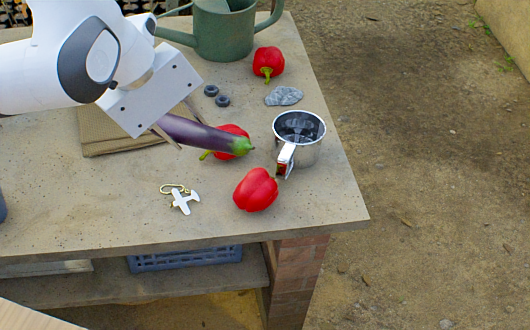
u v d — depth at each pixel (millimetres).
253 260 1593
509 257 2121
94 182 1185
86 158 1226
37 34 632
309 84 1473
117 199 1164
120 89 801
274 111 1391
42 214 1113
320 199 1227
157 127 882
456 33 3080
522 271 2081
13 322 925
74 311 1771
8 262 1058
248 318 1839
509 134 2584
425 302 1957
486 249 2137
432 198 2284
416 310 1932
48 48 622
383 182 2308
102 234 1103
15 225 1086
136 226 1126
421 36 3022
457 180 2359
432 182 2342
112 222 1124
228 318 1830
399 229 2161
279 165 1188
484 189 2341
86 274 1493
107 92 809
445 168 2397
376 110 2590
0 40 1463
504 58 2978
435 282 2018
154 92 825
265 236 1173
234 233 1146
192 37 1461
